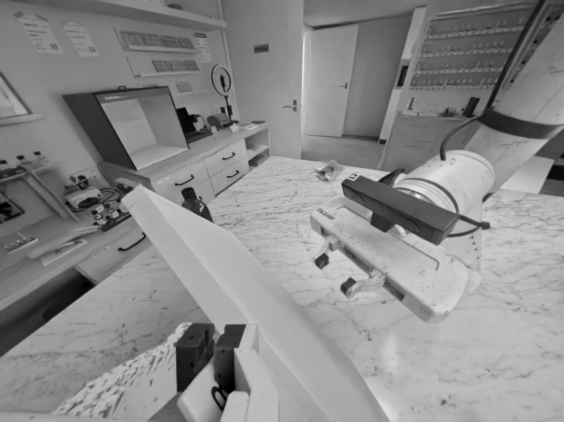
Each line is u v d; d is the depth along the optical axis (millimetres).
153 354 63
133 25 1214
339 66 3642
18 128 919
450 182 248
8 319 1041
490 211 640
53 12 922
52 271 712
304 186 851
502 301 399
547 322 361
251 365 58
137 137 1359
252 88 2035
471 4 1667
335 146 3884
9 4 811
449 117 1941
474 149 326
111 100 891
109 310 433
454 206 237
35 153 953
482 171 263
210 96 1886
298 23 1516
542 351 325
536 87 249
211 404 59
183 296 452
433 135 2068
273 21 1595
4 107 891
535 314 374
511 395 285
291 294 441
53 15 925
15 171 758
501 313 380
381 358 334
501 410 273
